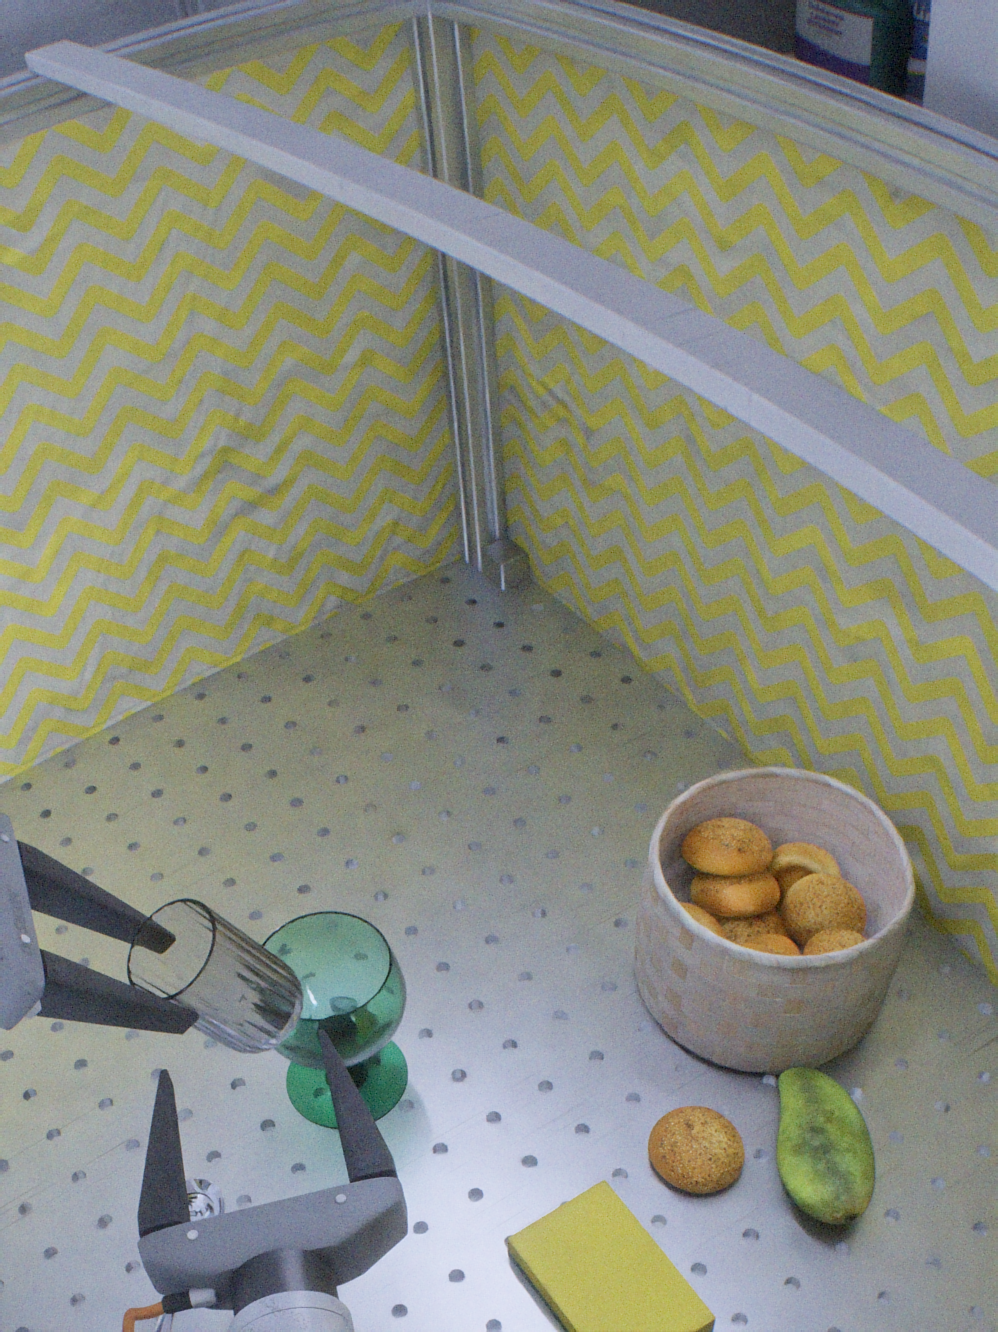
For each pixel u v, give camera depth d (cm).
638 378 109.5
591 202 99.1
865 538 98.0
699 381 51.6
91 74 79.2
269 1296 70.4
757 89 72.7
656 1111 113.8
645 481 118.1
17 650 130.0
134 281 105.6
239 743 139.3
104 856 134.4
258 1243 73.7
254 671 144.3
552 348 117.1
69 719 139.8
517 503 139.5
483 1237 110.6
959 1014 114.4
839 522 99.5
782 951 110.9
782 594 111.2
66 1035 124.9
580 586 138.8
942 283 75.7
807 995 104.0
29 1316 112.5
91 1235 115.1
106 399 113.6
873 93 69.0
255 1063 120.8
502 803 131.1
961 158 63.9
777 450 100.4
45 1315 112.3
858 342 85.6
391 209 61.8
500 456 135.9
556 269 55.9
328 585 143.5
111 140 94.1
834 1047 110.9
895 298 80.0
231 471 126.3
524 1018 119.5
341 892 128.4
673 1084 114.7
